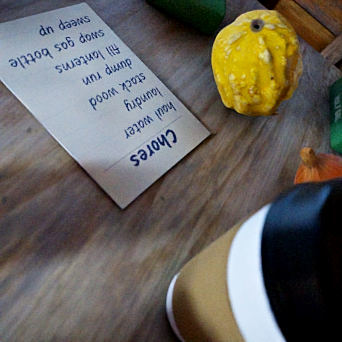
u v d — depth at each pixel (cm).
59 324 13.8
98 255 15.8
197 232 18.9
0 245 14.2
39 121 17.7
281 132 27.1
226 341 10.3
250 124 25.8
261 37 20.1
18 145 16.6
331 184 8.8
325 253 7.4
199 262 12.9
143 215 17.9
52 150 17.3
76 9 22.8
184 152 21.1
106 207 17.1
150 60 24.0
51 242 15.1
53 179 16.6
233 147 23.6
